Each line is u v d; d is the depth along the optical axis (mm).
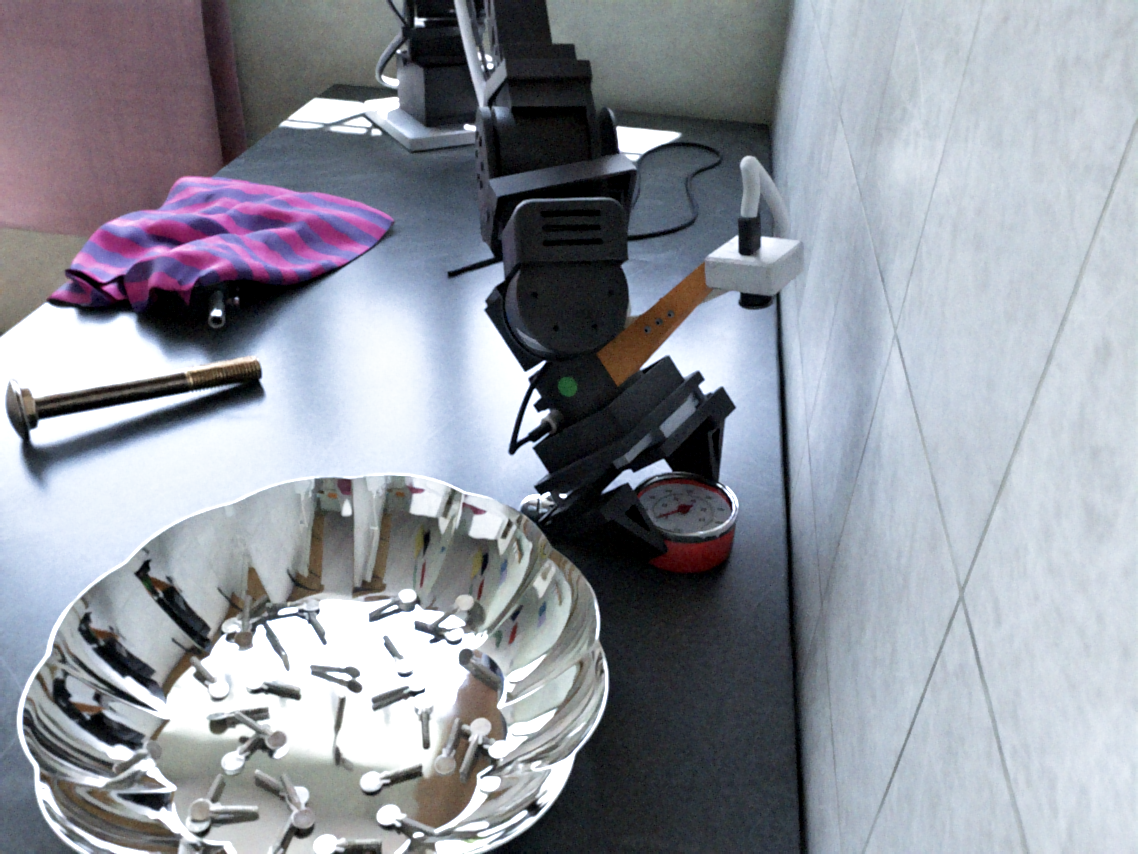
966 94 326
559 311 481
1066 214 225
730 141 1211
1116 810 167
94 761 420
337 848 407
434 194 1021
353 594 532
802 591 538
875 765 333
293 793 423
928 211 359
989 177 288
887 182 444
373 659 496
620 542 540
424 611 526
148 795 419
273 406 682
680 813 433
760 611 539
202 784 432
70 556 549
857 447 436
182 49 1280
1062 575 202
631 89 1323
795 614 552
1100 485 190
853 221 526
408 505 545
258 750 448
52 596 523
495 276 868
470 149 1142
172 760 441
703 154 1166
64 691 431
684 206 1026
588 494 544
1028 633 216
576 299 483
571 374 539
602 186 580
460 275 866
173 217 860
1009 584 231
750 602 544
